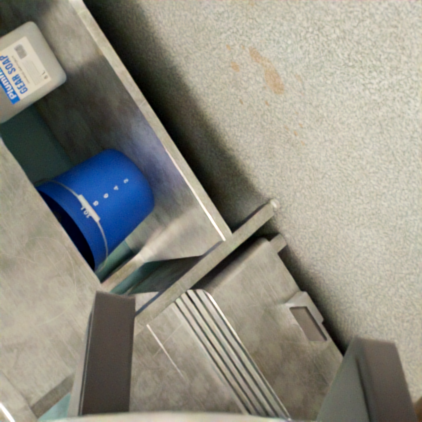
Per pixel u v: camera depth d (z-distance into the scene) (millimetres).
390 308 2308
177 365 2829
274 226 2492
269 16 1978
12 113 2326
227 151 2441
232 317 2350
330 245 2341
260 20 2009
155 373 2794
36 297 2035
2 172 2027
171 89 2464
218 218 2305
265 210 2377
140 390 2764
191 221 2383
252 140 2319
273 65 2071
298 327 2447
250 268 2392
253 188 2455
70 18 2215
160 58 2412
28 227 2043
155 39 2374
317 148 2135
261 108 2206
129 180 2398
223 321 2622
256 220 2360
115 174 2388
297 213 2366
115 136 2417
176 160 2264
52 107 2607
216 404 2882
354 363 91
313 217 2322
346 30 1827
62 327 2057
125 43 2500
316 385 2456
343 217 2223
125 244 2826
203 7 2137
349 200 2163
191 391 2848
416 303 2210
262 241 2430
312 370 2455
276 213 2444
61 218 2546
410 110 1827
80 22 2190
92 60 2259
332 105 2000
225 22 2108
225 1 2061
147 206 2450
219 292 2339
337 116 2010
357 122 1971
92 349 81
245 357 2648
